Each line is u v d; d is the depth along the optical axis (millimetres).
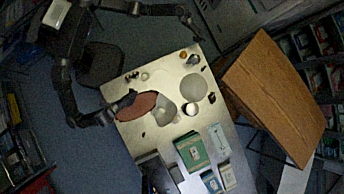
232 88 1042
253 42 1075
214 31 1883
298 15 1234
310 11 1187
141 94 1026
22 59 1349
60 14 512
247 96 1061
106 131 1844
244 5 1228
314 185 2450
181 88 1066
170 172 1022
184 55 1038
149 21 1932
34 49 1369
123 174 1870
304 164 1169
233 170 1139
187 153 1000
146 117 1040
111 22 1852
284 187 1418
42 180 1288
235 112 1593
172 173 1024
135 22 1903
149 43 1933
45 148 1691
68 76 770
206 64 1107
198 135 1012
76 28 715
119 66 1636
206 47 2051
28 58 1427
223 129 1125
